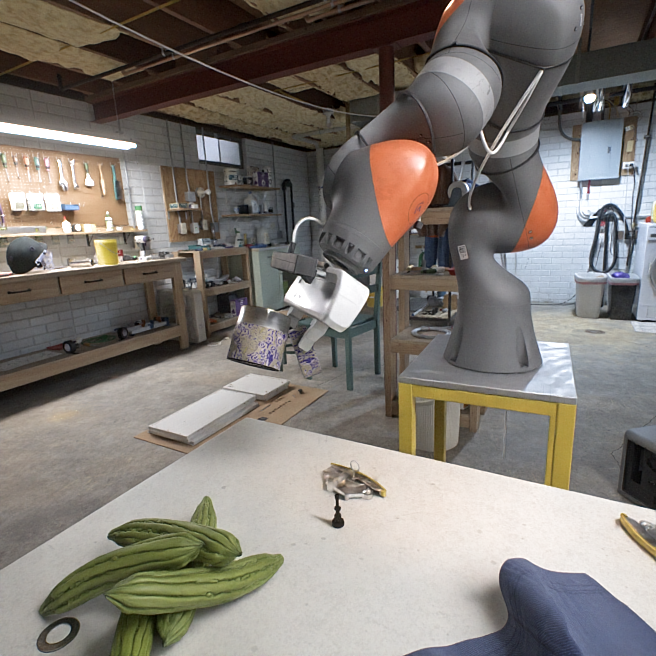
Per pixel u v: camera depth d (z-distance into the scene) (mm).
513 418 2429
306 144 6157
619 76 3137
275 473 681
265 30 3076
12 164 3231
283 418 2556
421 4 2297
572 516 552
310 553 511
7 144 3215
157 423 2440
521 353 1030
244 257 5052
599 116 4861
